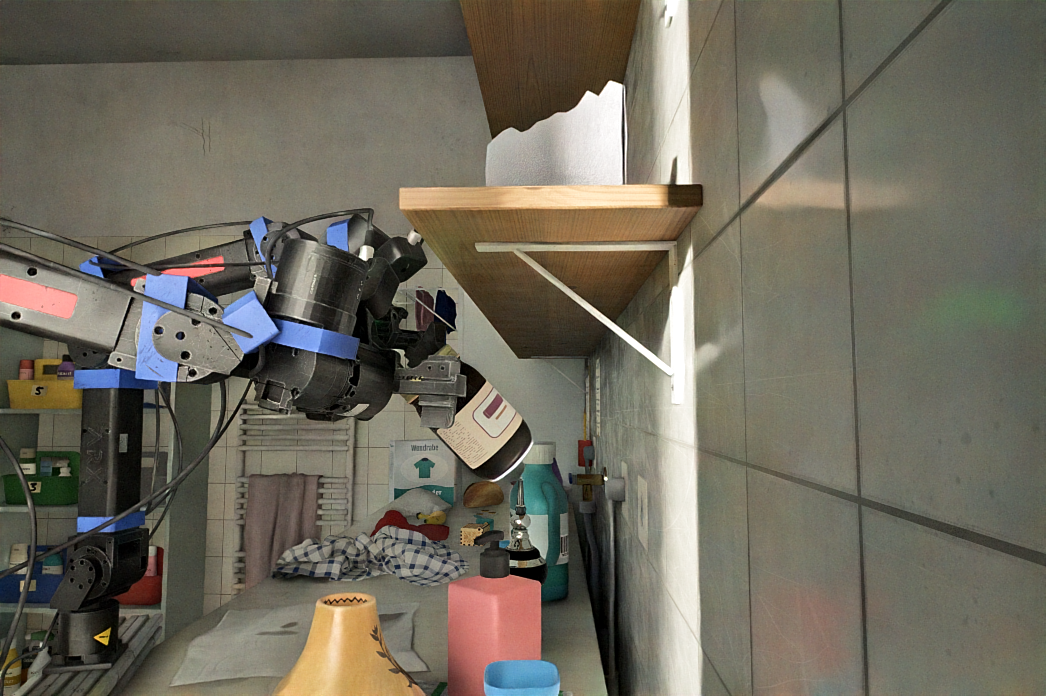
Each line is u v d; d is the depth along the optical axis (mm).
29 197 3030
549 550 1158
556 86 1114
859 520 255
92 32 2813
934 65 204
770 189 358
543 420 2379
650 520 806
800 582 316
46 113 3059
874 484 243
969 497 187
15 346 2813
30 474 2717
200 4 2614
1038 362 161
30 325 450
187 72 3049
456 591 781
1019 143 167
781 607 343
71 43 2900
